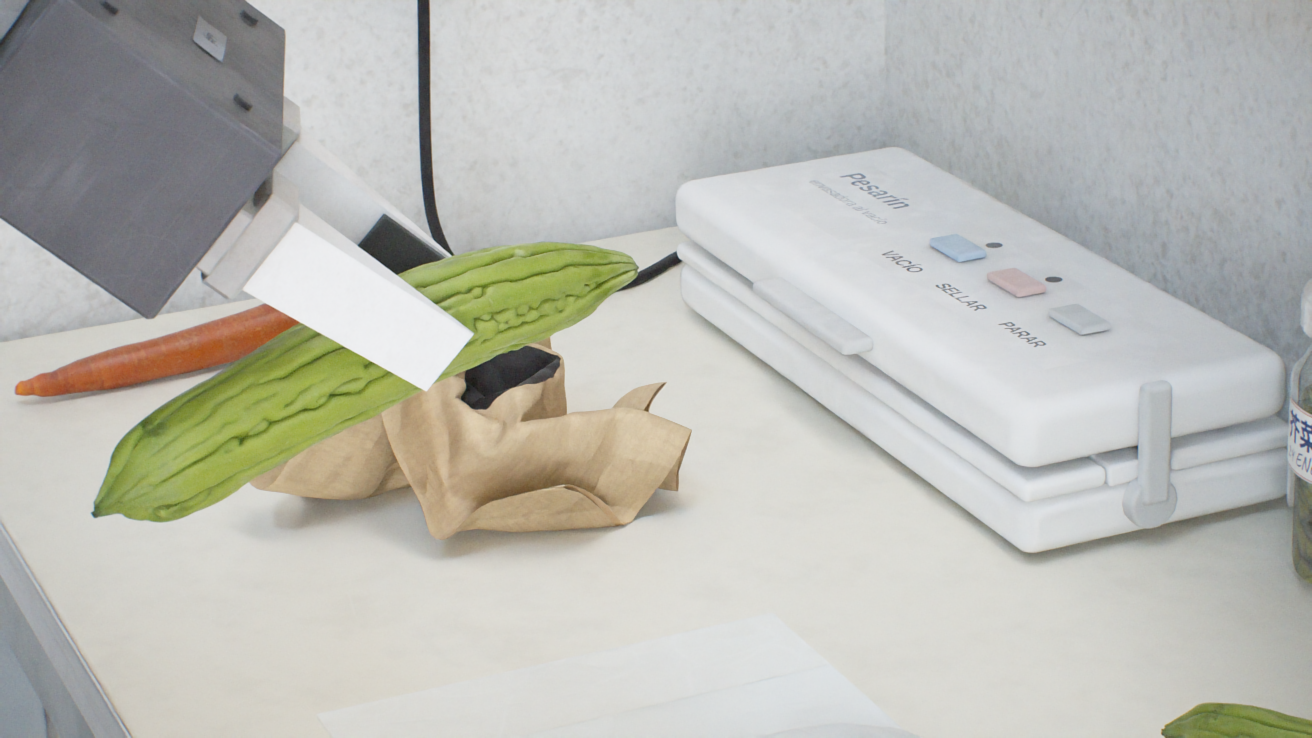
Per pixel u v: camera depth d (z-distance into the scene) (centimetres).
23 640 156.5
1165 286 159.6
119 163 87.9
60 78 86.9
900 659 127.2
